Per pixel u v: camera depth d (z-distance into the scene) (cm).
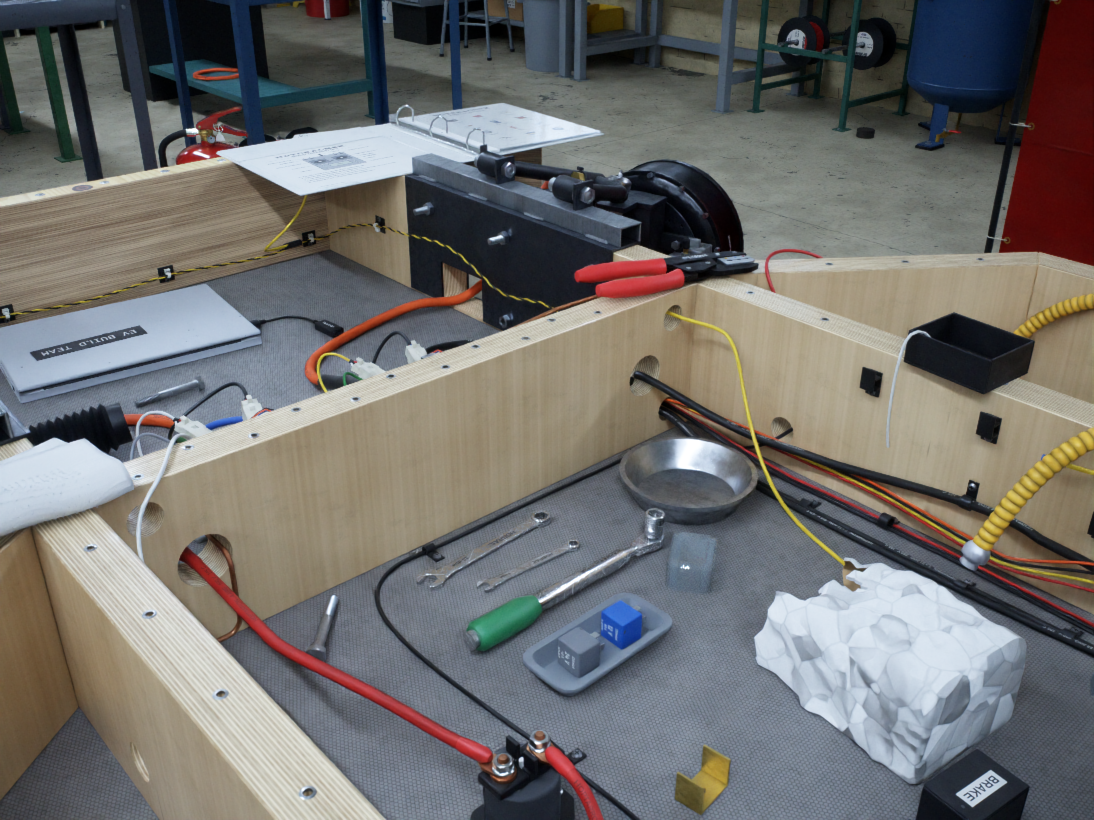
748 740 87.8
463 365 107.0
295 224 184.4
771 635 93.4
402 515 108.1
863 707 85.1
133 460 90.7
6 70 488.2
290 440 95.7
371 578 106.8
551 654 95.6
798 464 123.8
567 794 82.2
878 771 84.9
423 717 79.5
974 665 82.1
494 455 114.0
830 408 117.8
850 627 86.7
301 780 60.1
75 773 84.6
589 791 74.0
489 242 149.3
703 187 176.6
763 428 126.2
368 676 94.4
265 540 97.8
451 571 107.0
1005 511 96.1
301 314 165.3
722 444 123.5
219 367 148.8
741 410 127.9
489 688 93.1
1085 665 95.8
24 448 92.4
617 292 120.3
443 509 111.7
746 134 500.4
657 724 89.3
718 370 128.7
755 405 126.0
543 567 108.4
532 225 145.8
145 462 90.4
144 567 77.5
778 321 119.5
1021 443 102.0
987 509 105.6
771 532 113.9
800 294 131.6
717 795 82.5
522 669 95.2
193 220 171.9
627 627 96.1
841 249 362.1
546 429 118.1
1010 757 86.2
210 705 65.3
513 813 76.4
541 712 90.5
